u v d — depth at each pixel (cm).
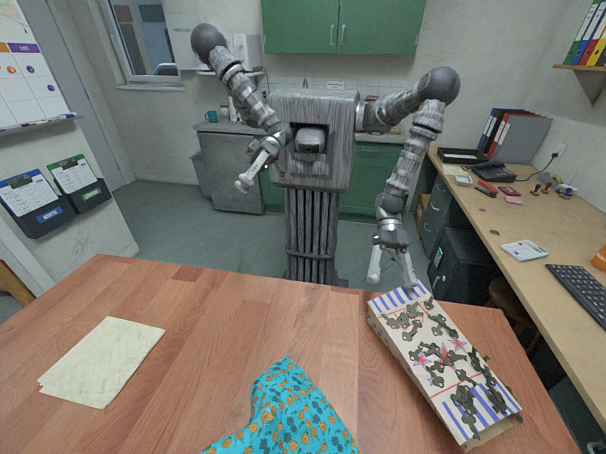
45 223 142.5
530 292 88.5
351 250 222.2
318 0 182.6
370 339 65.7
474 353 53.2
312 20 189.6
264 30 198.7
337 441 47.2
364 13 181.8
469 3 190.0
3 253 135.5
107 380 56.3
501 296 117.4
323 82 236.5
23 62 129.3
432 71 58.1
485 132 217.8
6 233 130.2
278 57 232.8
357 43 192.2
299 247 123.3
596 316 79.2
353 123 87.8
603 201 137.5
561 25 182.3
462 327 69.0
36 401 53.2
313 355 62.0
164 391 55.0
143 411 51.9
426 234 211.3
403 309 62.1
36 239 144.5
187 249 220.7
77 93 259.8
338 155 92.7
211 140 227.5
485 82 214.4
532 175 177.9
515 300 115.5
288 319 70.5
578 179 154.2
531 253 103.4
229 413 51.8
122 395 54.3
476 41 201.1
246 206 261.0
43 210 140.9
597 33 125.1
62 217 150.7
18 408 52.1
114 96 283.7
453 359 51.7
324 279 135.1
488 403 45.8
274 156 63.4
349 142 89.5
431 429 50.0
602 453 60.9
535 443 48.3
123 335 65.4
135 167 333.0
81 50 258.6
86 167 165.9
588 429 64.7
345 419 51.2
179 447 47.2
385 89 230.2
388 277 195.4
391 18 180.6
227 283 81.3
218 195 260.0
